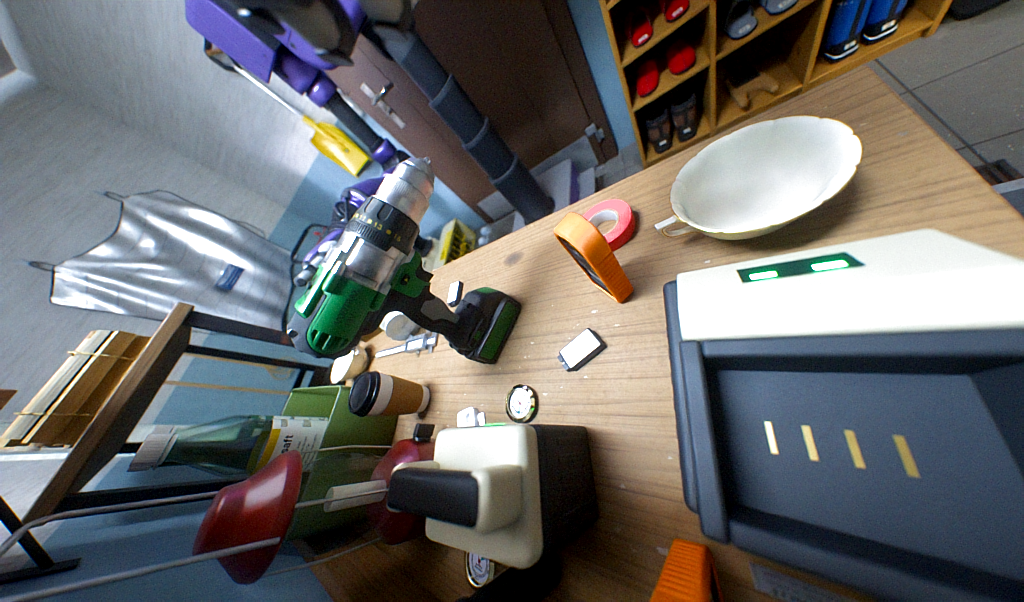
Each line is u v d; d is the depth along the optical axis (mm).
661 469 198
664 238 268
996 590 85
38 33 1222
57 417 392
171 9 1110
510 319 353
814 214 199
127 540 362
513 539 137
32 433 376
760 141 209
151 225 1616
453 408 370
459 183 1773
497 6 990
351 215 816
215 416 1701
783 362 138
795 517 134
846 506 126
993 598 80
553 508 160
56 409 393
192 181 1814
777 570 148
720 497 123
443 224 2268
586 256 195
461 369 392
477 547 149
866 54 888
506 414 308
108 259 1462
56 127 1433
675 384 190
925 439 119
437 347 457
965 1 811
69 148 1453
